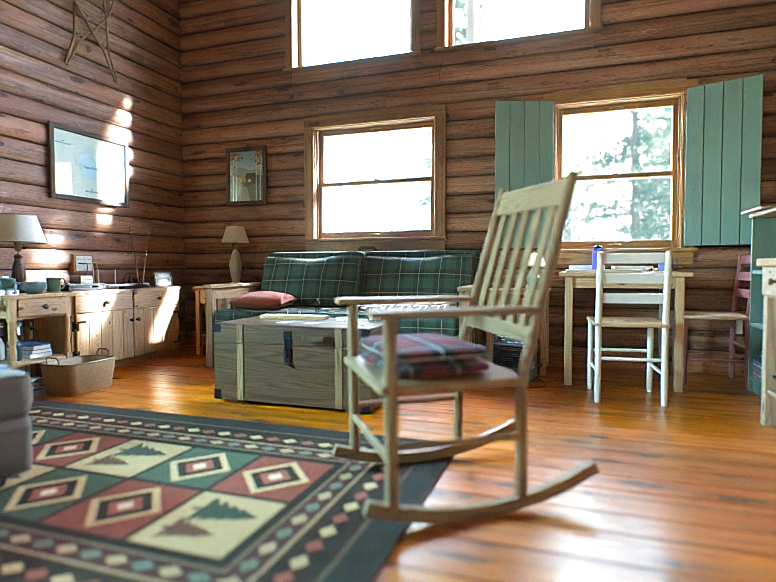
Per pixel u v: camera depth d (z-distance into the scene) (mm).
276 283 4590
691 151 3789
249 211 5068
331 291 4399
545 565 1378
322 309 4046
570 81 4113
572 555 1426
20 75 3765
